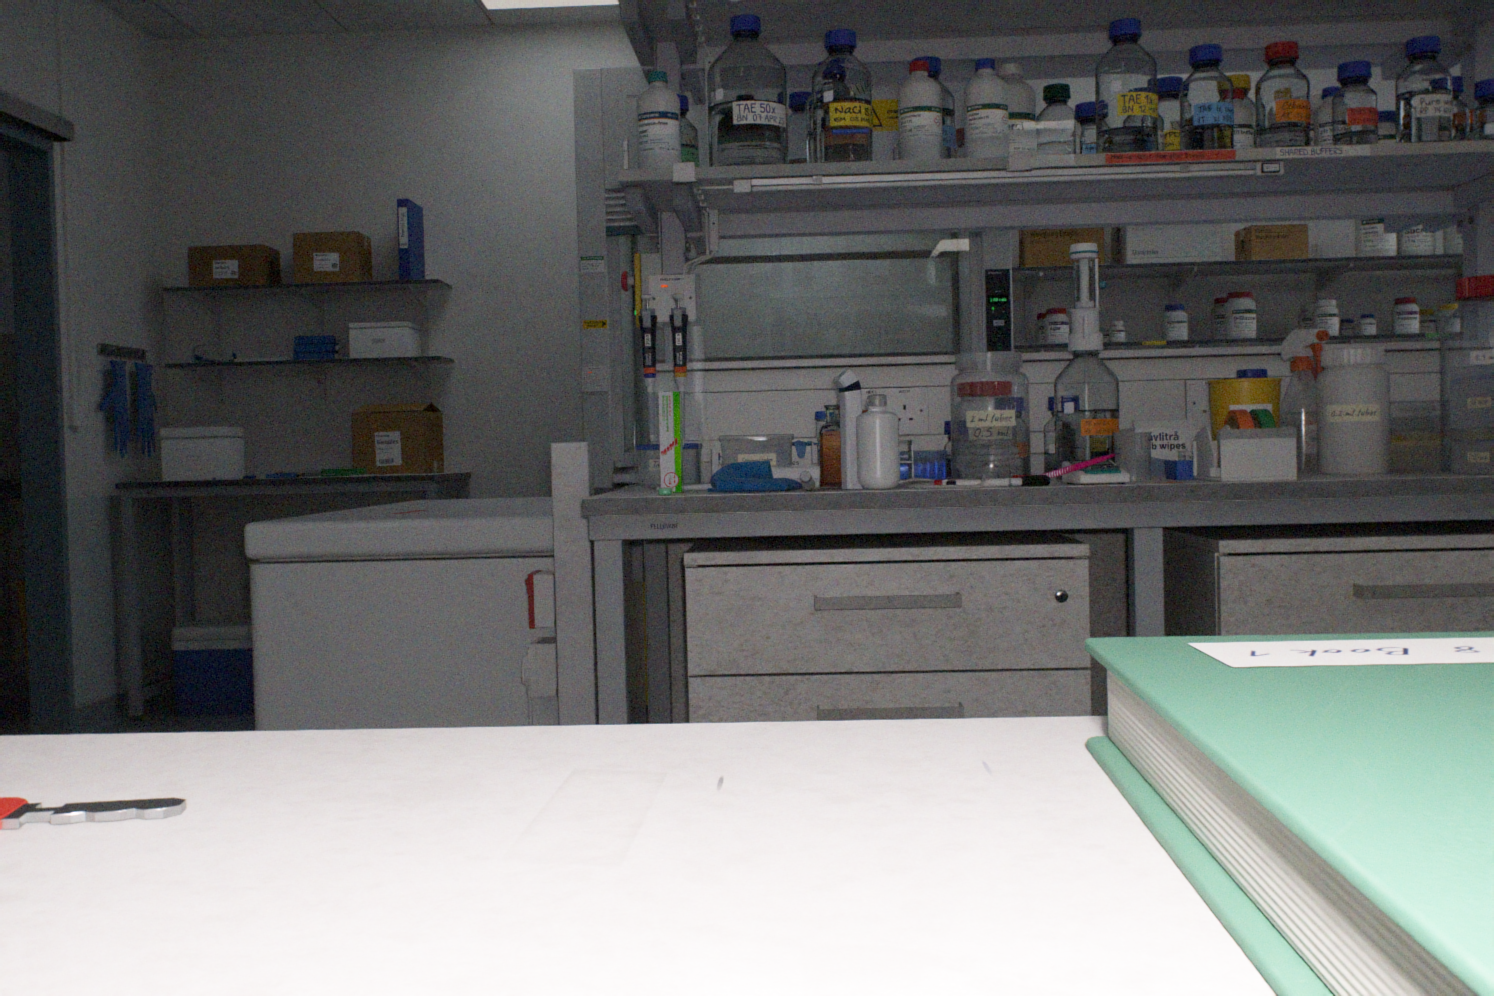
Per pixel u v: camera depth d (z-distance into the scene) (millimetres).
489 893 207
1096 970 171
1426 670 243
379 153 6062
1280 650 267
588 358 5195
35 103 5120
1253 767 175
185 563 6082
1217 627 2062
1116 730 281
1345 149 2416
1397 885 128
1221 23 2805
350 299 6084
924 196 2698
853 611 2064
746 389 2779
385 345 5859
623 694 2078
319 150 6072
